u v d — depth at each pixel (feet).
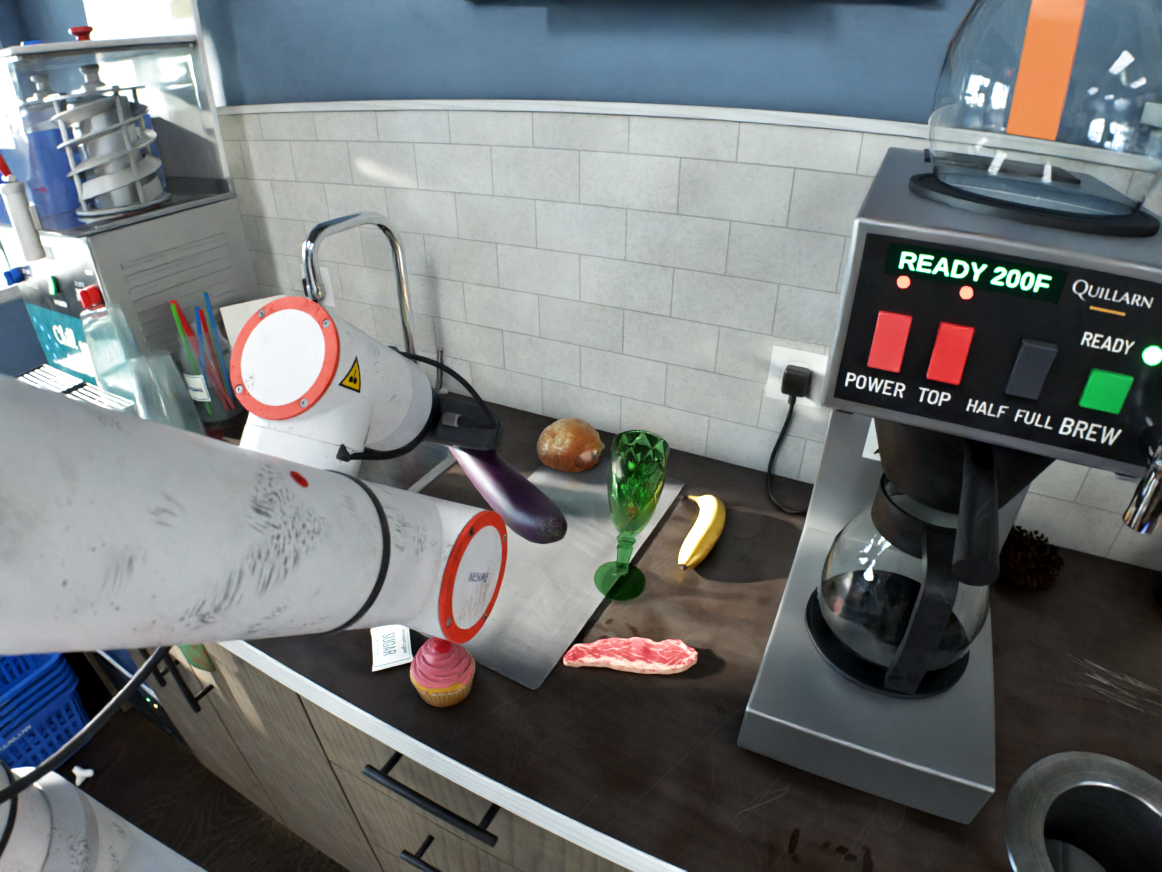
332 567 0.795
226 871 3.920
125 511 0.507
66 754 0.717
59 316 3.486
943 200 1.200
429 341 3.810
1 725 3.870
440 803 2.279
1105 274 0.911
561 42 2.671
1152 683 1.971
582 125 2.768
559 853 2.021
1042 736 1.841
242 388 1.237
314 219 3.773
